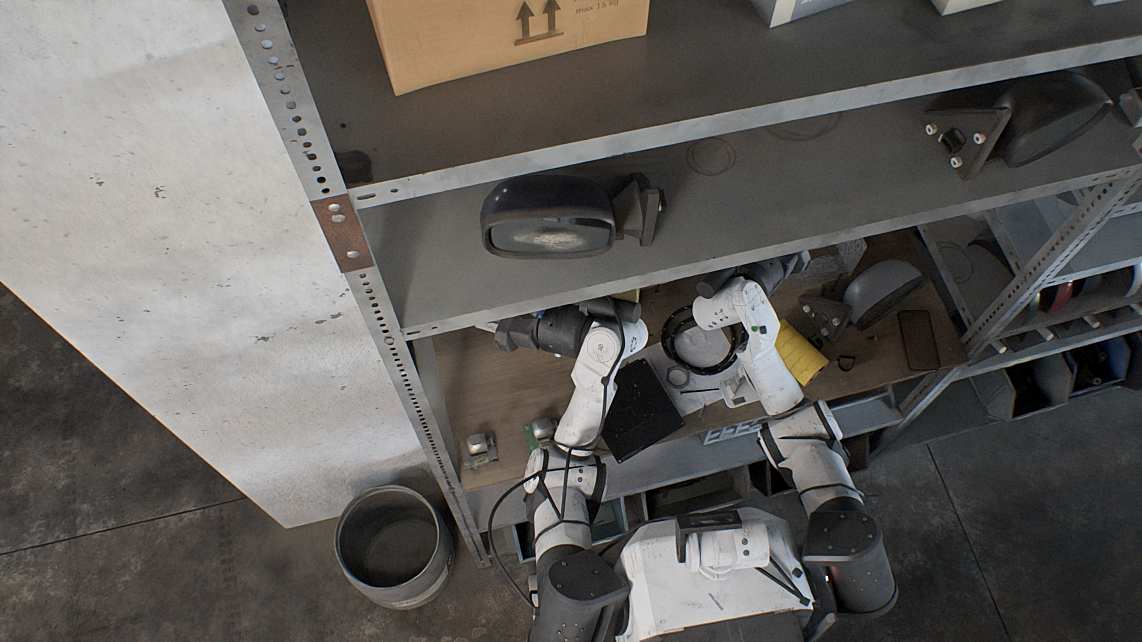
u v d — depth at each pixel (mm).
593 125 956
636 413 1892
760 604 1258
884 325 2033
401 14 871
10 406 2850
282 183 1276
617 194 1314
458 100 969
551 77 986
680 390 1953
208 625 2558
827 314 1960
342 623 2571
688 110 968
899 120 1387
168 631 2546
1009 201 1357
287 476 2302
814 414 1519
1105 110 1326
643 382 1917
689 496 2630
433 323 1220
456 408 1926
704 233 1286
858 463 2587
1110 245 1763
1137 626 2591
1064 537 2714
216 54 1036
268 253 1418
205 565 2636
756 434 2372
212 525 2691
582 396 1477
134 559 2638
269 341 1665
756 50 1010
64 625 2544
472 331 2009
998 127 1219
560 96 974
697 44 1012
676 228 1289
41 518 2686
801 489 1460
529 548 2522
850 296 1971
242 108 1124
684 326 2024
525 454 1883
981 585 2646
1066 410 2907
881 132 1376
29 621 2545
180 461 2780
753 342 1510
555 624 1254
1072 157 1363
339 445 2206
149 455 2787
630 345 1442
